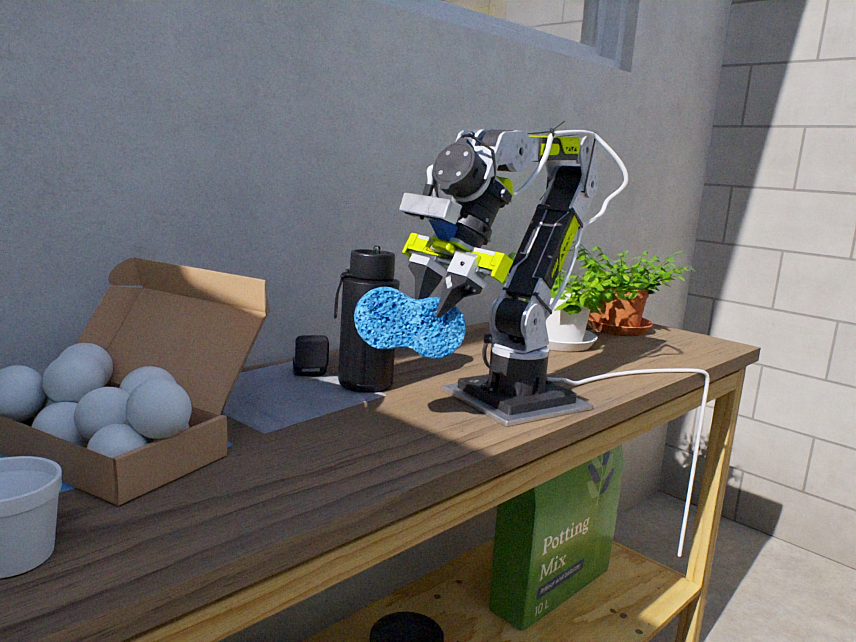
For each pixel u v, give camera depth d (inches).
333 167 49.48
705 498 65.02
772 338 90.36
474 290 34.49
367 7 48.73
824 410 86.89
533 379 41.74
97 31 36.68
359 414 39.64
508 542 58.01
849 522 86.38
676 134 85.72
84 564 23.97
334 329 52.66
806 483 89.51
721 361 56.26
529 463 39.27
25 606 21.63
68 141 36.77
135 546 25.23
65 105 36.31
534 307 40.70
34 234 36.52
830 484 87.44
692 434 100.00
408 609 60.23
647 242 86.12
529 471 39.31
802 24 83.43
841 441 85.92
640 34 75.04
